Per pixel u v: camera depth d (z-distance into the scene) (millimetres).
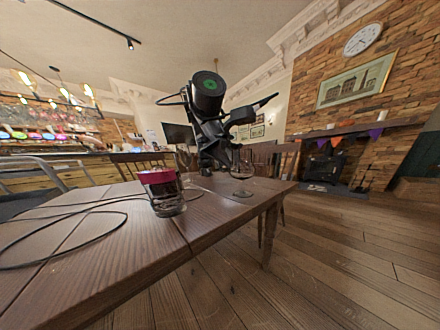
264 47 1758
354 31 1295
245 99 2900
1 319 80
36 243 158
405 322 414
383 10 1145
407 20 1079
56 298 91
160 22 1350
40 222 218
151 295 549
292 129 2090
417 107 1192
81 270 113
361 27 1229
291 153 2252
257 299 507
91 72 2017
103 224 197
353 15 1249
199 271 649
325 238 828
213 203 254
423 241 749
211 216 199
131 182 579
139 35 1475
